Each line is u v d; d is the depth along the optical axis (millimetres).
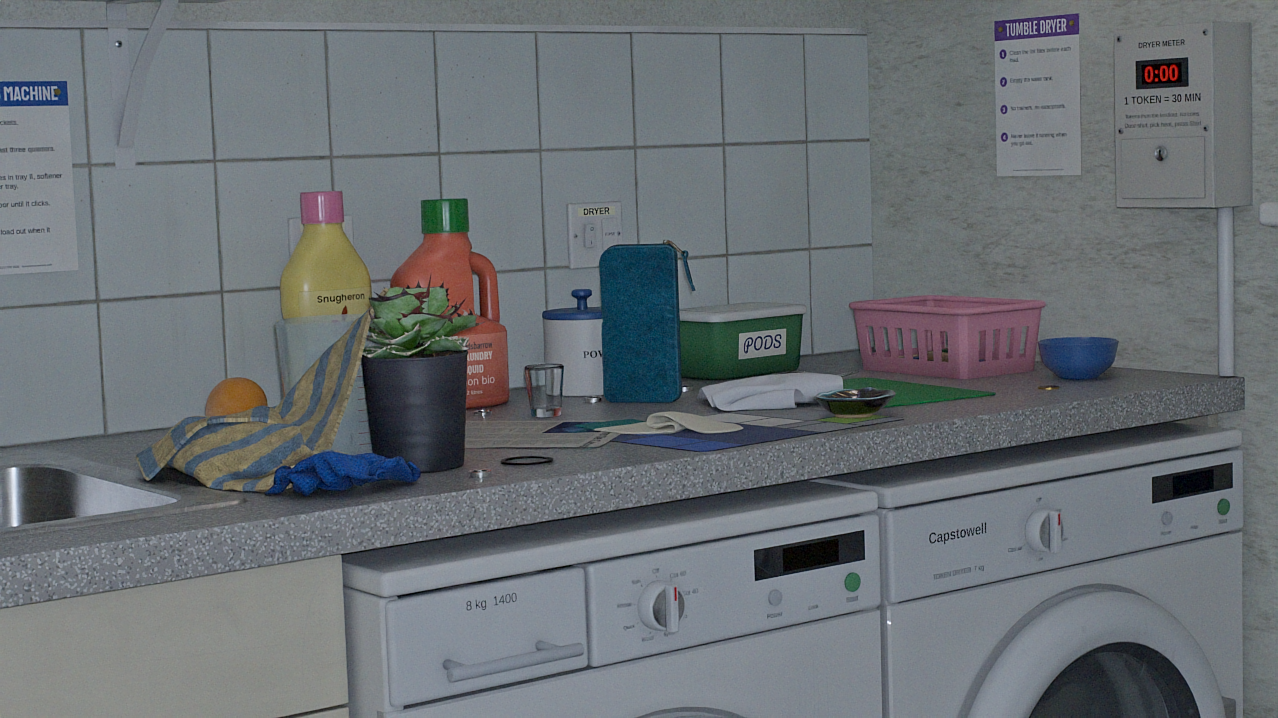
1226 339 2576
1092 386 2540
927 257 3005
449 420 2028
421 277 2489
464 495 1909
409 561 1898
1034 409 2359
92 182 2367
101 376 2388
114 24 2368
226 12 2456
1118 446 2452
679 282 2879
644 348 2522
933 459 2400
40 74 2322
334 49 2540
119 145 2378
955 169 2946
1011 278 2880
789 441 2155
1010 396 2469
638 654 2015
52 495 2157
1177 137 2541
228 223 2469
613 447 2156
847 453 2191
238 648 1826
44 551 1675
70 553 1687
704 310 2773
